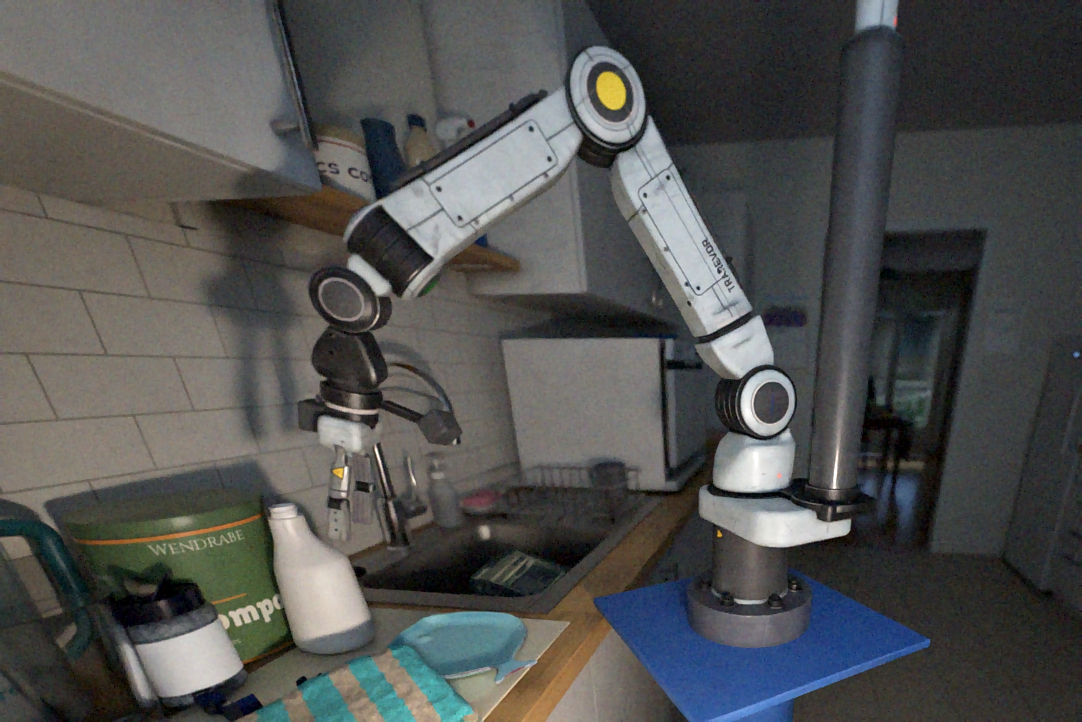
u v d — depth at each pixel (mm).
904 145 2816
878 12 394
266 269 833
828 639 639
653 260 500
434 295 1220
